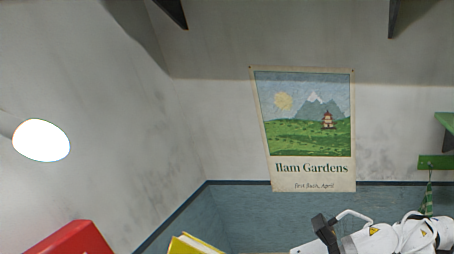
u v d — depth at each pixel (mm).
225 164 1119
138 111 788
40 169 539
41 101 542
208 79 941
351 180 1192
